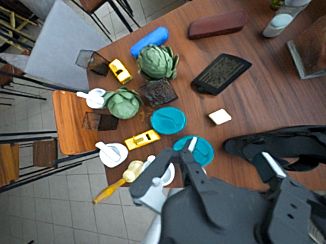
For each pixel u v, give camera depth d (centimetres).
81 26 75.5
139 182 6.9
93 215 137.2
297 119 23.2
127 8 124.2
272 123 24.6
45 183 174.1
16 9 191.4
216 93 27.2
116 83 40.5
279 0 23.2
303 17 23.9
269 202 6.2
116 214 125.8
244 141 20.5
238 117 26.9
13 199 204.3
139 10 131.3
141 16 129.8
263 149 22.7
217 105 28.6
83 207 143.7
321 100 22.2
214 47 29.7
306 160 19.8
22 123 209.1
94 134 49.7
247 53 27.0
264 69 25.7
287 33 24.6
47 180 172.8
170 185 31.6
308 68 21.8
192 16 32.2
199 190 6.2
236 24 26.2
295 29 24.2
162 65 24.8
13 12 178.9
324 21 17.9
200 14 31.5
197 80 28.7
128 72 38.9
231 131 27.2
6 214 209.8
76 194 149.4
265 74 25.5
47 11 70.3
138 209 116.8
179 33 33.3
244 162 25.9
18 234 191.9
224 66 26.5
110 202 129.6
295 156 21.1
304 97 23.1
